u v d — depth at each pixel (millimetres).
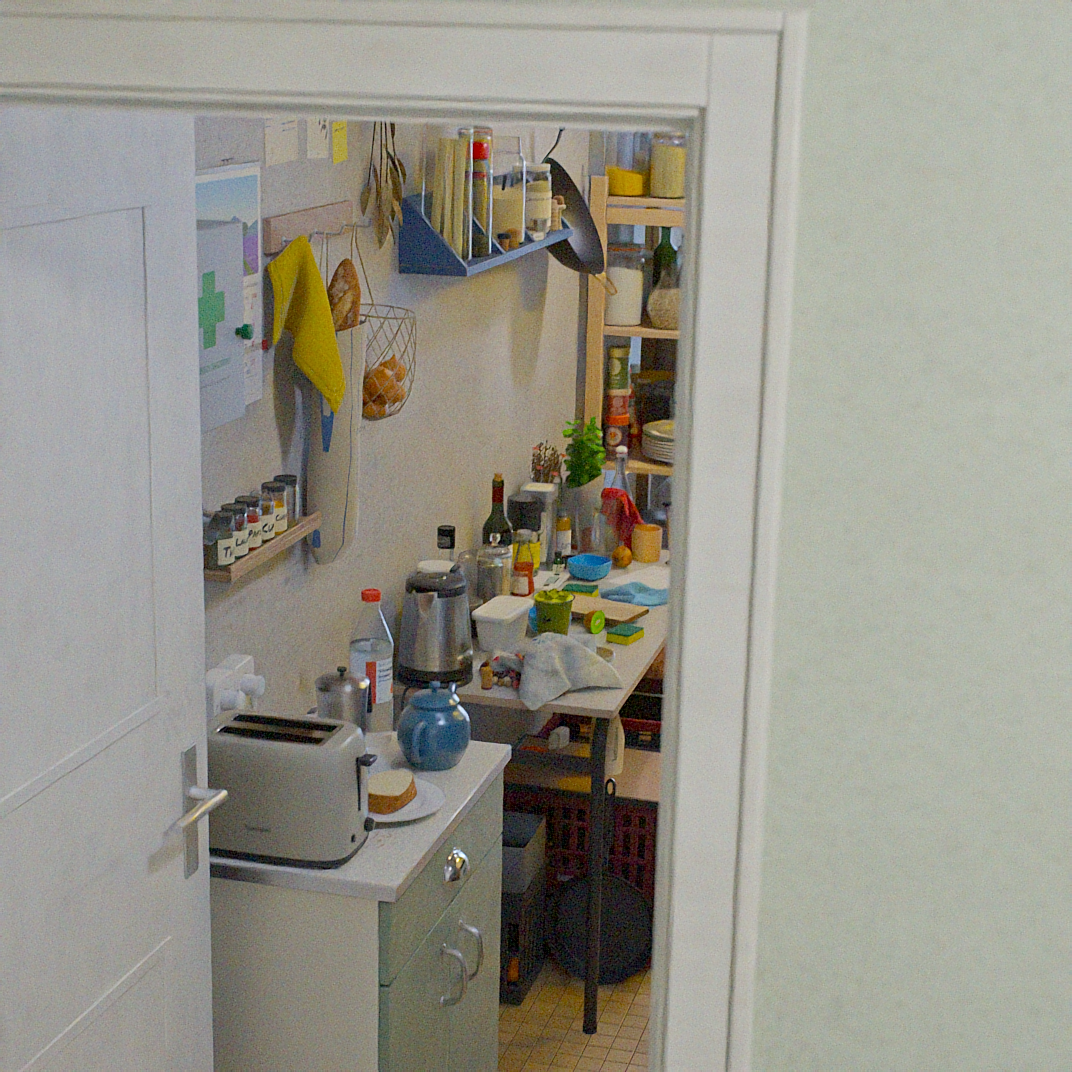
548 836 5012
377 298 3976
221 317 2973
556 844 4597
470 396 4667
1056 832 1485
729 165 1420
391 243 4029
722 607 1500
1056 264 1388
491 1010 3664
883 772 1510
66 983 2545
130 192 2500
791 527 1483
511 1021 4366
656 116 1463
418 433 4309
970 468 1437
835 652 1497
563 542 5196
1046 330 1400
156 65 1516
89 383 2455
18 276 2277
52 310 2355
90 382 2457
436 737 3421
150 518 2644
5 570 2310
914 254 1412
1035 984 1518
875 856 1527
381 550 4137
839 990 1562
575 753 4782
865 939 1546
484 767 3478
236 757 3032
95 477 2492
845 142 1406
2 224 2228
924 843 1515
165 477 2674
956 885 1516
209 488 3261
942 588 1464
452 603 4150
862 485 1461
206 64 1505
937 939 1530
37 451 2353
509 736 5295
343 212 3704
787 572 1492
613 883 4557
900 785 1509
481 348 4721
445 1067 3393
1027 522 1436
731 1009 1572
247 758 3027
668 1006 1593
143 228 2548
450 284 4439
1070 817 1480
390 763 3487
